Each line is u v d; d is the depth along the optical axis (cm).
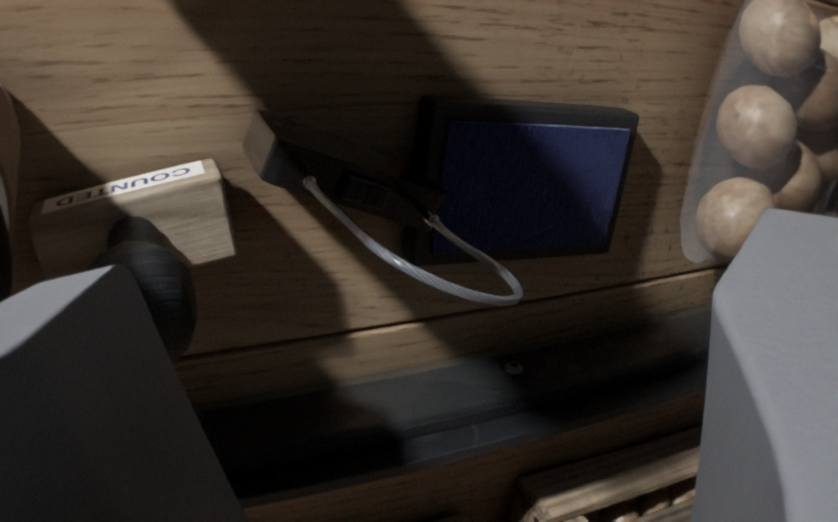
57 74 18.2
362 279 25.4
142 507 6.5
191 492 8.0
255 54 20.4
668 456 35.6
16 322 5.7
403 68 22.5
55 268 18.5
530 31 23.6
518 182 24.5
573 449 35.0
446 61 22.9
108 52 18.6
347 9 20.9
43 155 19.0
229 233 20.3
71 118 18.9
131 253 15.4
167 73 19.6
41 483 5.2
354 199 19.2
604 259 29.8
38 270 20.4
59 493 5.3
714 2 26.2
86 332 6.3
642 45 25.7
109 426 6.3
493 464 32.9
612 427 35.5
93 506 5.7
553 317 30.1
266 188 22.5
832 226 5.1
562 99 25.4
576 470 34.2
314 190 17.0
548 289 29.3
